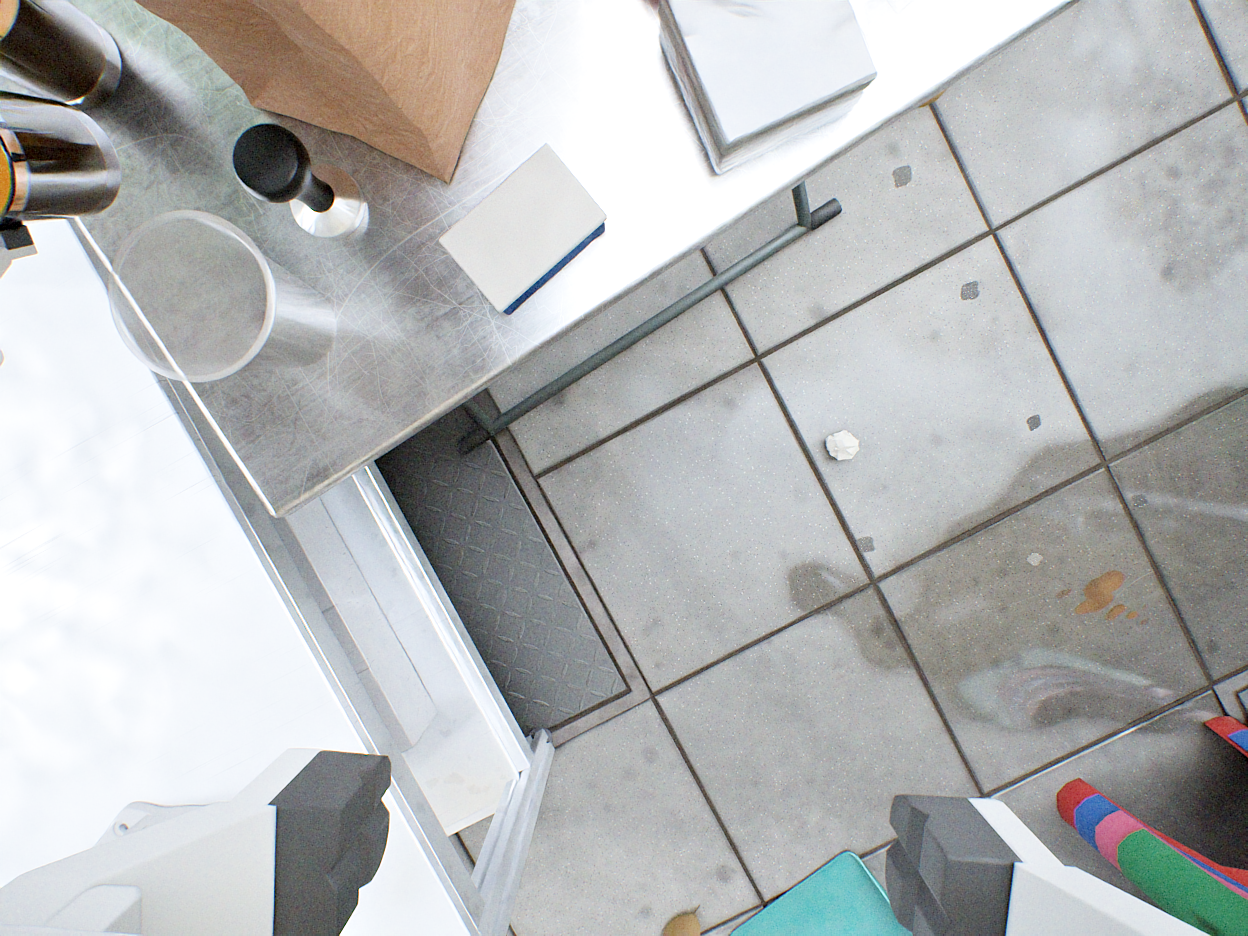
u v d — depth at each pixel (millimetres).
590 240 478
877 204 1008
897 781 1081
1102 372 1020
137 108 487
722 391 1037
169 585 604
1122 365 1018
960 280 1014
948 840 86
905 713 1071
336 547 891
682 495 1052
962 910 83
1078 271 1009
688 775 1089
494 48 463
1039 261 1009
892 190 1006
